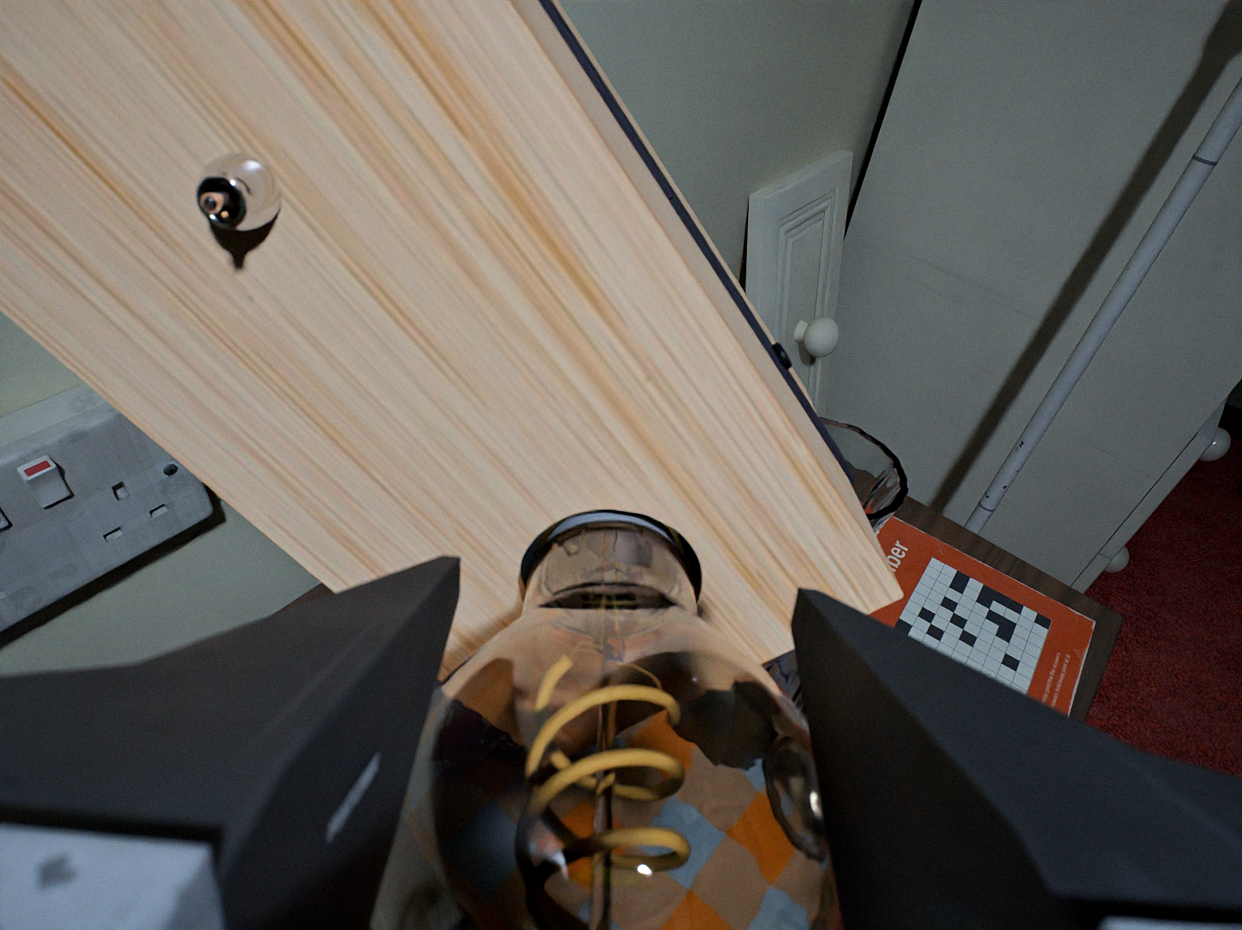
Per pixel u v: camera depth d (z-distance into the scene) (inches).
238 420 4.77
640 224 4.13
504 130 3.87
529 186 4.02
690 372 4.60
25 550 12.98
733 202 29.33
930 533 23.51
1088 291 32.80
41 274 4.26
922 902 2.23
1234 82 26.44
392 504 5.13
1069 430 36.28
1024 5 29.29
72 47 3.65
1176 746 46.94
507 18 3.60
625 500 5.11
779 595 5.57
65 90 3.76
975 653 19.95
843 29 29.11
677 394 4.68
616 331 4.46
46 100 3.78
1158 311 31.44
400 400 4.70
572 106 3.81
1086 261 32.28
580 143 3.90
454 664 5.95
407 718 3.01
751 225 30.64
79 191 4.02
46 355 12.85
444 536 5.27
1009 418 37.94
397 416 4.76
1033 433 31.63
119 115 3.82
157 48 3.66
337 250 4.20
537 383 4.64
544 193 4.04
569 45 5.01
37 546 13.12
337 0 3.56
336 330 4.45
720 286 5.59
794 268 33.74
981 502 34.50
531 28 3.78
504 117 3.84
